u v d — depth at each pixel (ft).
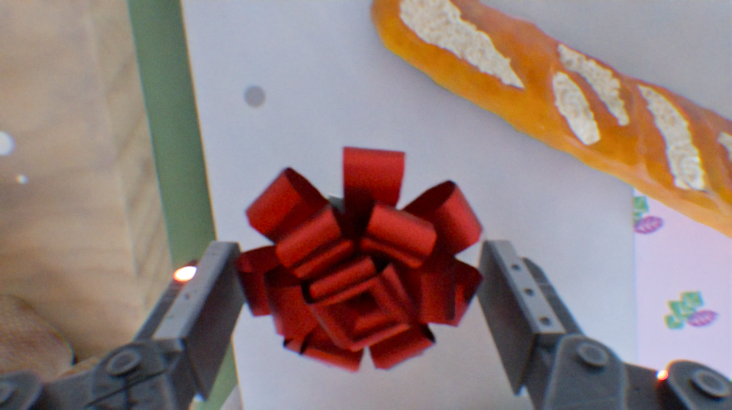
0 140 0.552
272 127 0.597
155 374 0.221
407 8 0.494
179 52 0.810
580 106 0.491
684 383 0.221
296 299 0.296
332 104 0.588
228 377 0.909
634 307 0.607
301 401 0.656
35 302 0.584
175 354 0.253
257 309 0.340
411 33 0.497
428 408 0.647
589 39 0.558
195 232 0.809
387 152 0.304
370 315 0.304
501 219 0.599
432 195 0.356
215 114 0.599
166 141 0.734
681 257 0.592
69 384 0.233
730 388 0.219
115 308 0.579
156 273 0.619
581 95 0.490
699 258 0.591
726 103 0.560
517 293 0.291
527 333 0.268
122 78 0.580
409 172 0.596
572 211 0.592
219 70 0.589
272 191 0.305
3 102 0.545
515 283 0.301
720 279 0.594
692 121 0.480
